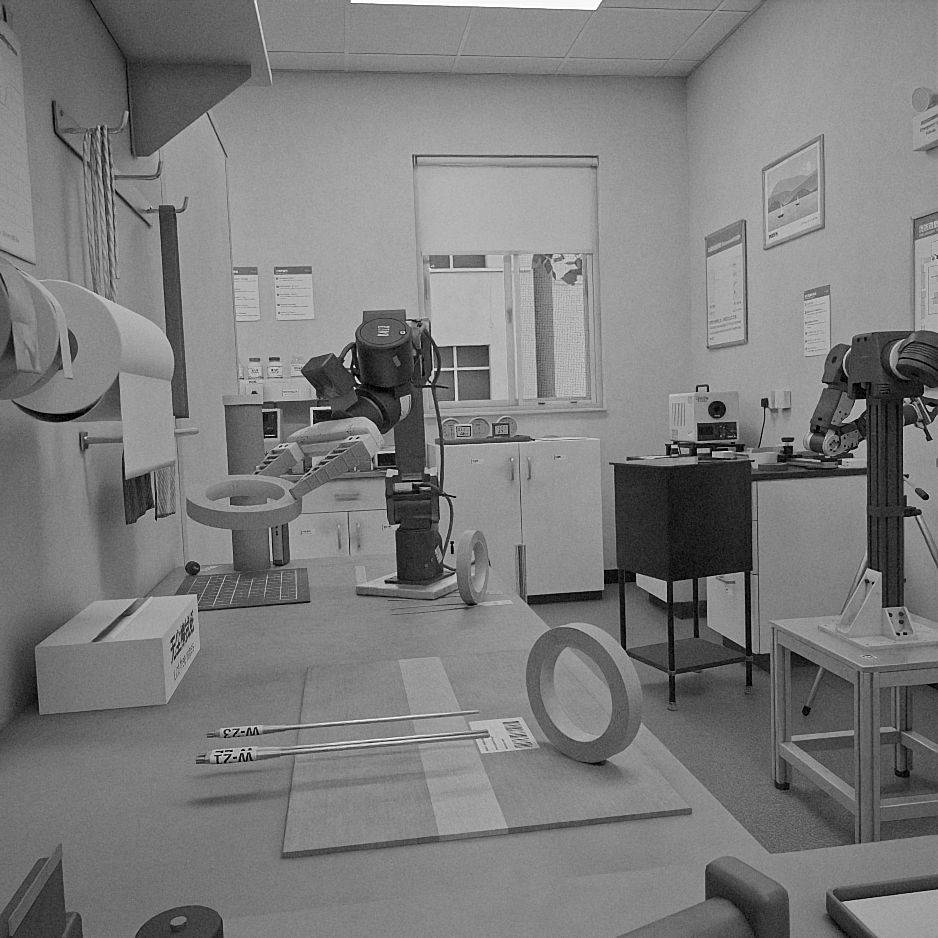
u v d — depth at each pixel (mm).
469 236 5034
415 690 893
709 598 3786
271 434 4296
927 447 3168
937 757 2286
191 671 1005
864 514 3412
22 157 969
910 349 1994
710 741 2767
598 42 4576
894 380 2094
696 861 549
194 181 2206
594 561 4765
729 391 4374
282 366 4773
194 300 2116
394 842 583
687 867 450
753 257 4412
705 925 339
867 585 2217
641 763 691
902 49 3200
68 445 1089
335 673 962
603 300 5139
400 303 4966
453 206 5010
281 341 4882
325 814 624
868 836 1995
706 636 3995
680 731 2860
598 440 4725
